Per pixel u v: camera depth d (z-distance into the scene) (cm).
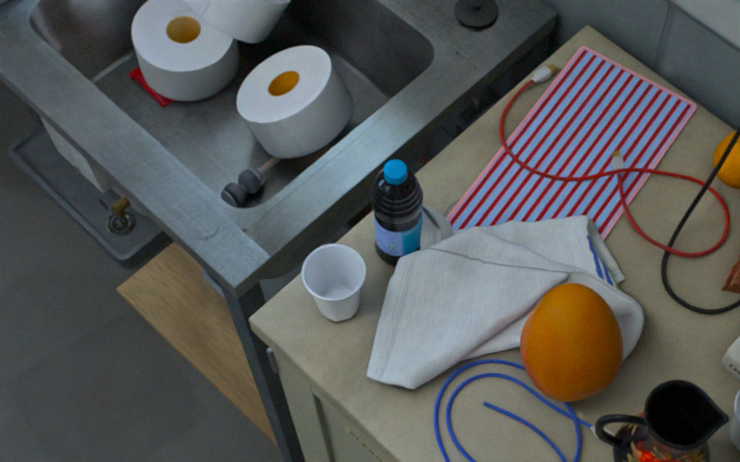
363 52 165.2
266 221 137.3
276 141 155.9
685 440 120.9
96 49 165.7
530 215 135.2
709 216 135.8
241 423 219.6
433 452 122.2
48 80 146.5
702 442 107.0
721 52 135.1
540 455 122.1
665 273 131.5
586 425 122.9
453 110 147.1
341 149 142.1
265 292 220.7
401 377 123.4
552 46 159.8
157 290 221.1
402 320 127.6
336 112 156.0
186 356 214.9
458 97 145.9
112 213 230.7
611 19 146.1
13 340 227.1
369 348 127.6
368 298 130.5
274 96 155.9
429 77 147.3
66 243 237.2
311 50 158.9
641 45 145.2
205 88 165.1
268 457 216.5
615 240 134.2
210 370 213.6
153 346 226.7
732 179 134.0
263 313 129.5
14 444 217.3
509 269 128.5
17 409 220.5
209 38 163.1
